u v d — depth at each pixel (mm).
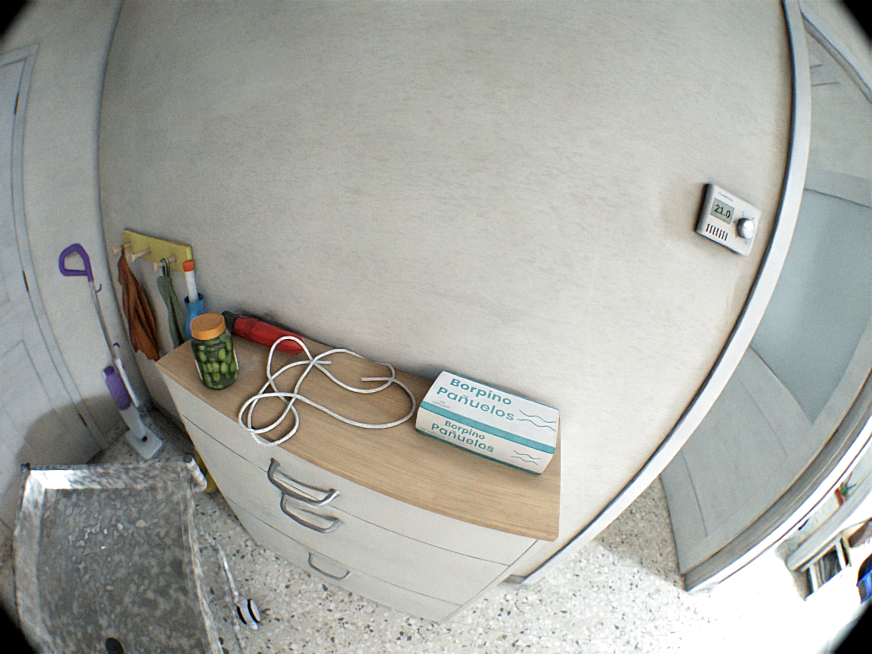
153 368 1200
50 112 373
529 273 516
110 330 1084
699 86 286
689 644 577
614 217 434
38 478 291
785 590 534
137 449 1125
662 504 1392
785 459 664
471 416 491
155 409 1427
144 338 935
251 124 528
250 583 838
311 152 526
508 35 351
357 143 497
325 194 556
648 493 1473
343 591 925
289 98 485
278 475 523
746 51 206
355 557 628
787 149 253
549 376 587
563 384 586
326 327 694
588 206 440
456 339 611
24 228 461
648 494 1467
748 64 218
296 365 619
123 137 650
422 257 559
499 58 374
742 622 533
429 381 648
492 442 471
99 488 430
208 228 683
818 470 459
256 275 695
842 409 416
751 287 386
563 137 406
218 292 768
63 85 364
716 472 1098
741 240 349
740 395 1110
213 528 990
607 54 321
